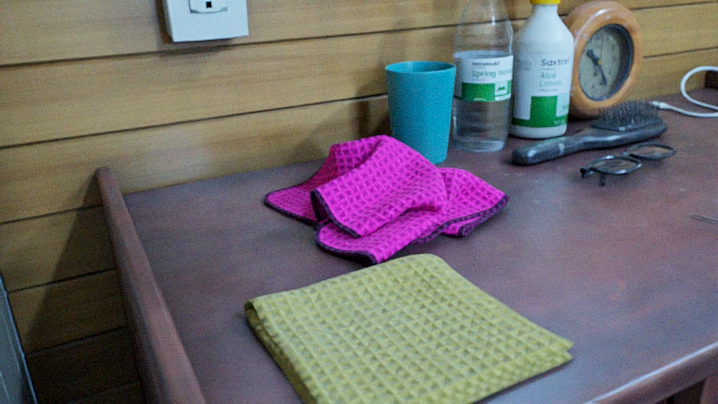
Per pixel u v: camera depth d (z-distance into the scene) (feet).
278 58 2.031
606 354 1.060
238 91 2.003
